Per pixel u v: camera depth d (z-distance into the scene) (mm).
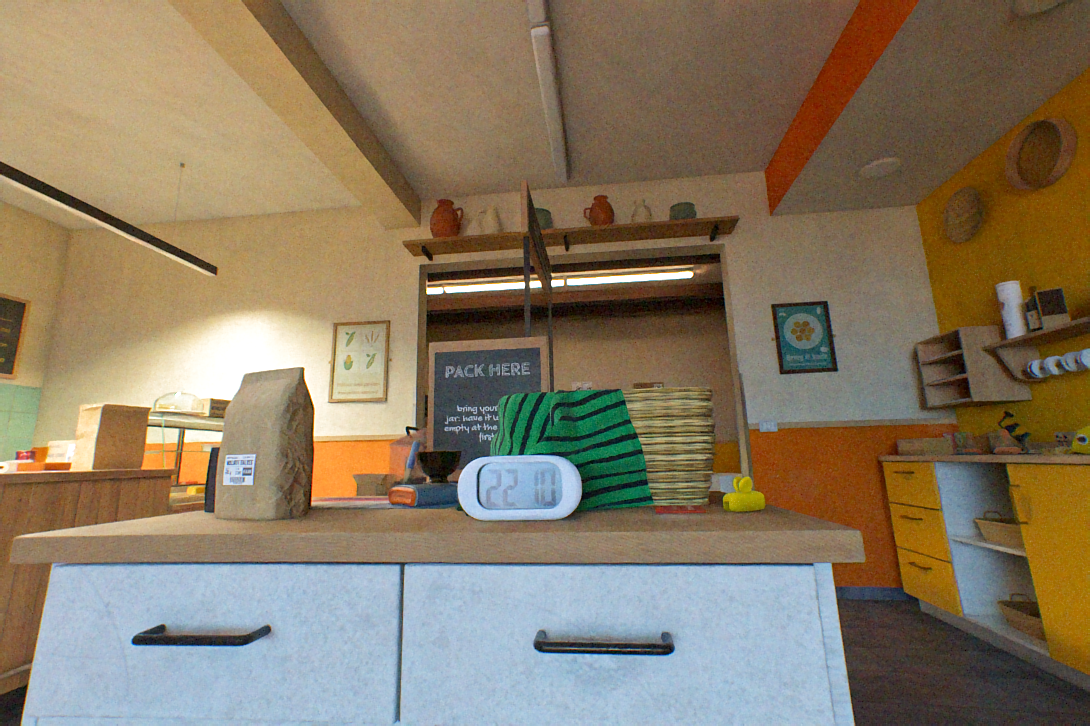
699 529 507
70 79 2944
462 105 3200
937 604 2825
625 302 7321
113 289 4564
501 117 3321
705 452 768
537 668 504
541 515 612
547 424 793
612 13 2561
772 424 3615
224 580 562
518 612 516
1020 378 2806
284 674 533
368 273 4274
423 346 4234
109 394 4356
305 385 755
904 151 3123
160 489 2760
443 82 3002
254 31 2334
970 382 2930
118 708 548
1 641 2045
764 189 3982
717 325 7791
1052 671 2219
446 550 526
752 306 3811
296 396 738
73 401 4385
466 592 527
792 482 3532
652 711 483
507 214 4219
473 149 3656
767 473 3564
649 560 500
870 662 2335
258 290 4376
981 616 2625
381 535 538
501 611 519
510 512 615
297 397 740
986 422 3222
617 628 502
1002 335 2959
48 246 4561
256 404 731
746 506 650
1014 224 2946
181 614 560
